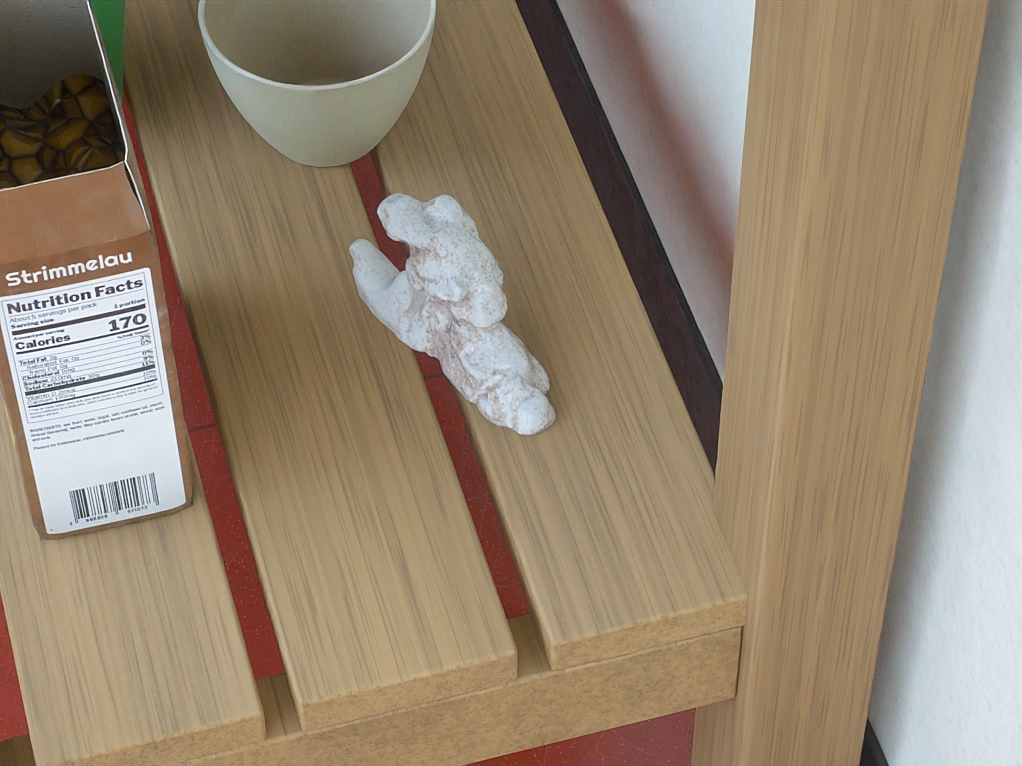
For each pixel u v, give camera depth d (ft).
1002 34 2.879
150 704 3.347
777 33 2.812
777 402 3.116
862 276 2.974
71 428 3.343
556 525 3.516
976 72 2.782
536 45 5.067
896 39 2.709
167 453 3.432
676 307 4.452
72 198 3.080
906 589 3.624
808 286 2.961
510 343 3.610
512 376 3.596
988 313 3.100
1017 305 3.006
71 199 3.080
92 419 3.341
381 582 3.461
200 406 4.582
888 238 2.938
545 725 3.536
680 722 4.180
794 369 3.064
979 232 3.072
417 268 3.565
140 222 3.128
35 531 3.516
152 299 3.217
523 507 3.535
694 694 3.581
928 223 2.938
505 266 3.801
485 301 3.534
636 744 4.155
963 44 2.742
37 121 3.458
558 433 3.612
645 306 4.664
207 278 3.791
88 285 3.168
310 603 3.441
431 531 3.511
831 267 2.947
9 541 3.506
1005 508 3.184
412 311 3.686
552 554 3.487
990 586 3.294
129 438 3.388
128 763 3.337
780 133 2.877
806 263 2.931
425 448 3.598
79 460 3.393
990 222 3.032
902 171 2.862
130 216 3.118
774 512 3.263
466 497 4.457
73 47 3.431
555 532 3.509
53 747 3.309
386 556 3.487
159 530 3.515
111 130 3.443
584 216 3.861
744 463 3.318
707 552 3.487
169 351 3.294
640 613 3.428
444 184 3.902
